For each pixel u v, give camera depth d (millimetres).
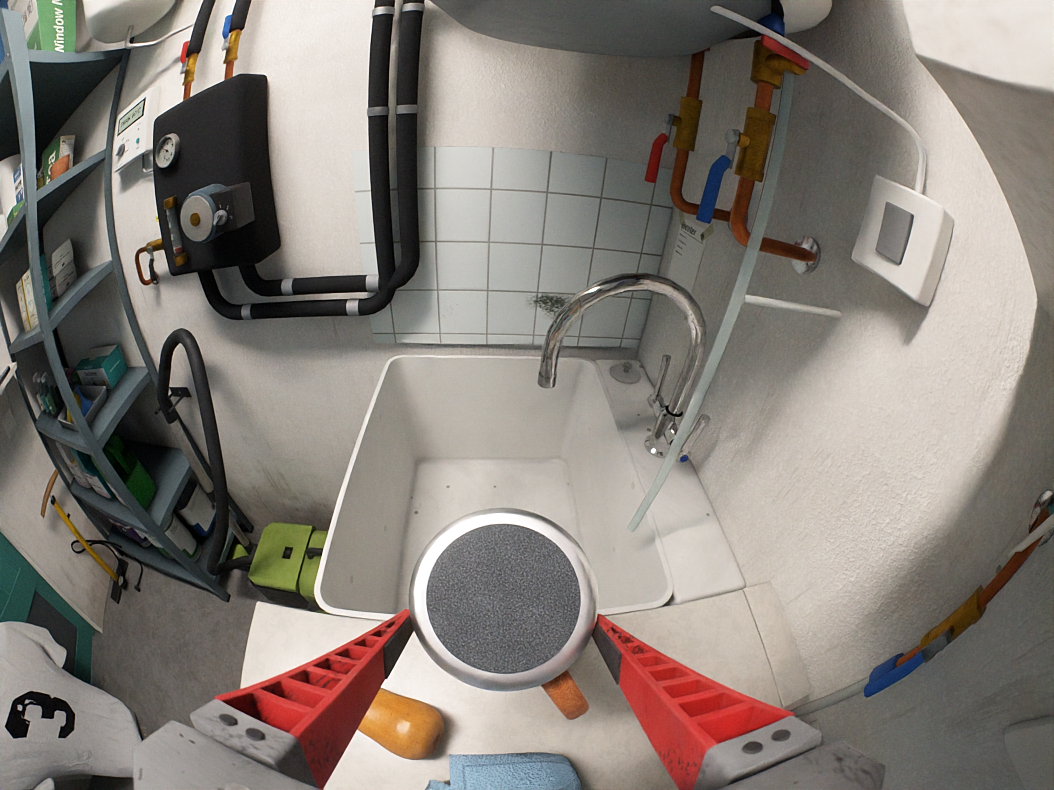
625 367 756
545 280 718
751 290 441
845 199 263
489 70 475
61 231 319
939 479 171
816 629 275
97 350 589
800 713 220
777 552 368
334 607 380
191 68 280
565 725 248
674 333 669
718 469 516
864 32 127
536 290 730
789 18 157
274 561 929
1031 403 67
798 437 357
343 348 773
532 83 495
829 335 311
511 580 136
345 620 304
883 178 187
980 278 121
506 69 476
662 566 436
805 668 269
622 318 786
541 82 495
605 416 704
